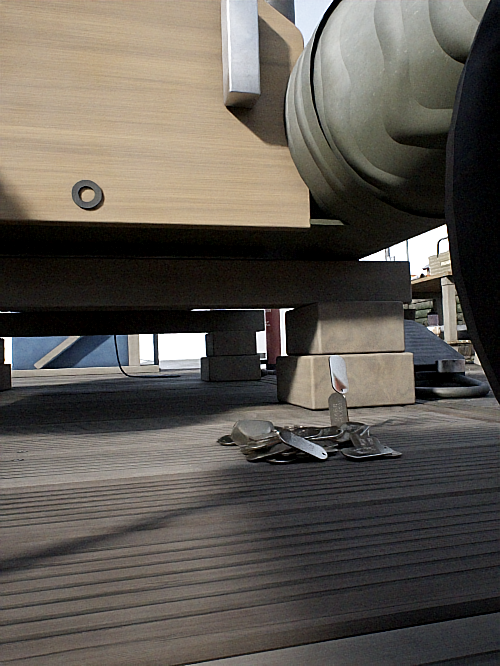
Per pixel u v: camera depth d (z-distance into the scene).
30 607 0.225
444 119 0.609
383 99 0.628
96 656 0.186
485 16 0.181
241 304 0.972
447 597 0.222
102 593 0.236
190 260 0.952
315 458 0.498
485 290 0.169
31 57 0.737
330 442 0.565
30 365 3.397
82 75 0.752
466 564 0.255
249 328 2.104
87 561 0.274
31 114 0.733
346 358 0.943
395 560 0.262
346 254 1.003
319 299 1.006
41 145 0.734
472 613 0.214
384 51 0.612
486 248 0.166
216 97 0.796
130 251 0.923
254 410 0.963
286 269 0.993
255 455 0.515
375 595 0.226
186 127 0.783
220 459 0.526
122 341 3.538
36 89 0.736
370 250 0.970
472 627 0.197
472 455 0.508
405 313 3.875
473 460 0.485
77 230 0.814
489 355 0.175
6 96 0.727
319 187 0.794
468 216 0.172
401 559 0.263
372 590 0.230
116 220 0.753
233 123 0.801
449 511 0.338
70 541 0.305
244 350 2.038
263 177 0.808
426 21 0.573
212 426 0.774
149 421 0.858
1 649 0.193
